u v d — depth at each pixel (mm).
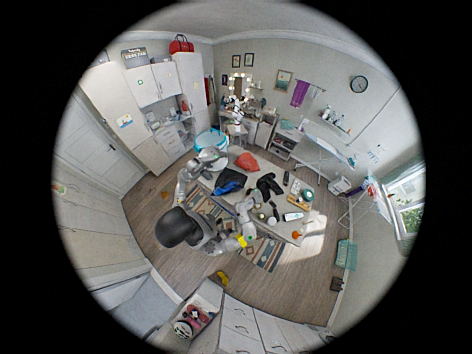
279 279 914
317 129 1481
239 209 366
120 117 615
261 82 1422
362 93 515
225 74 1586
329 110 1001
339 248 1022
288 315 546
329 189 1801
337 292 597
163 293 635
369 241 695
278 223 596
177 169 1897
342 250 1011
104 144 716
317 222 1411
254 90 1638
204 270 961
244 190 727
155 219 1263
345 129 1079
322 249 1117
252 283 894
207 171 774
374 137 724
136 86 601
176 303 591
